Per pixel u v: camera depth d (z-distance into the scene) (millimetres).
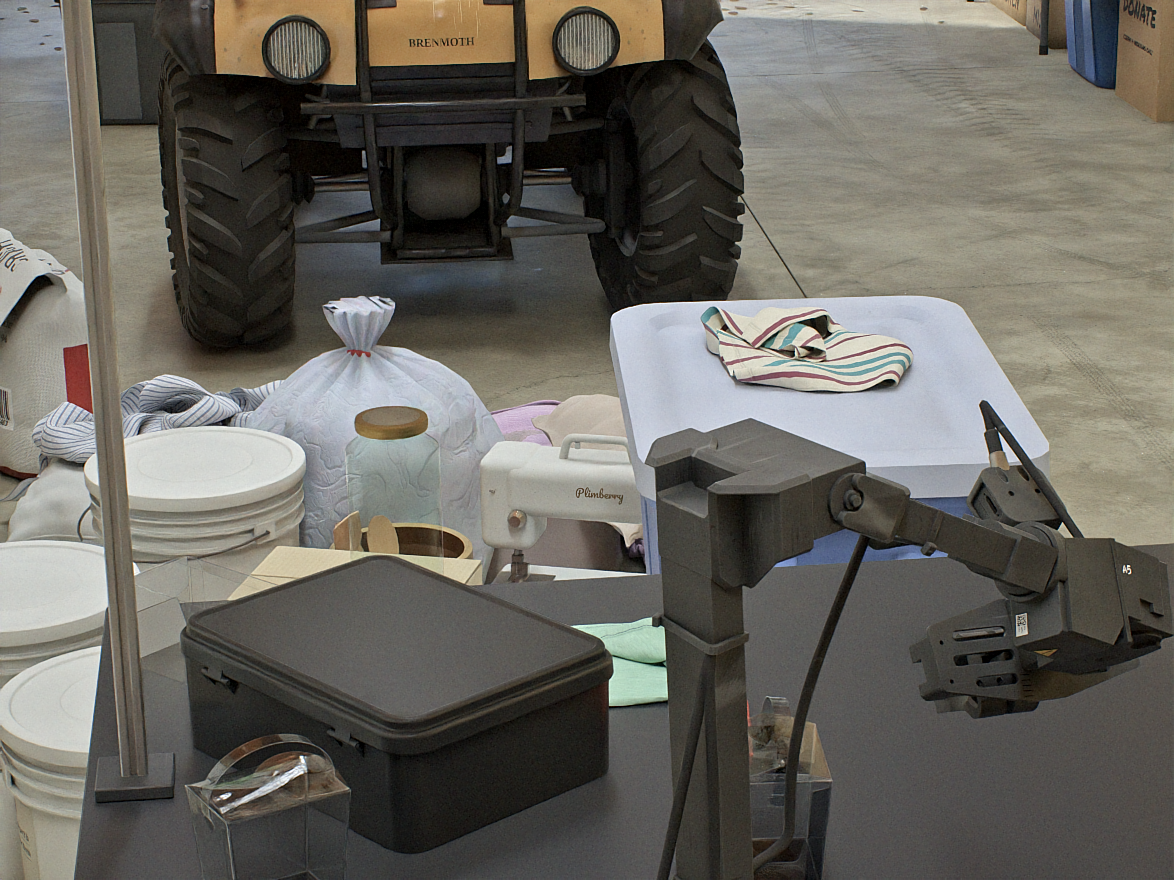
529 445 3736
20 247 4971
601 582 2517
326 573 2260
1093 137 7402
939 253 6290
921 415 2926
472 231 5752
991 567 1482
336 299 6008
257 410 4121
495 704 2029
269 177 5348
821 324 3213
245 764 2142
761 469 1352
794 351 3112
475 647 2111
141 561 3737
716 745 1378
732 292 6008
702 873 1432
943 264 6199
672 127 5415
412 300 5990
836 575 2524
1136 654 1599
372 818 2028
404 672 2068
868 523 1371
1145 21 7614
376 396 3991
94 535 4463
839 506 1361
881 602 2461
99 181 1968
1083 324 5732
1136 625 1565
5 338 4847
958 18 9129
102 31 7634
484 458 3703
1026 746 2172
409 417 3338
